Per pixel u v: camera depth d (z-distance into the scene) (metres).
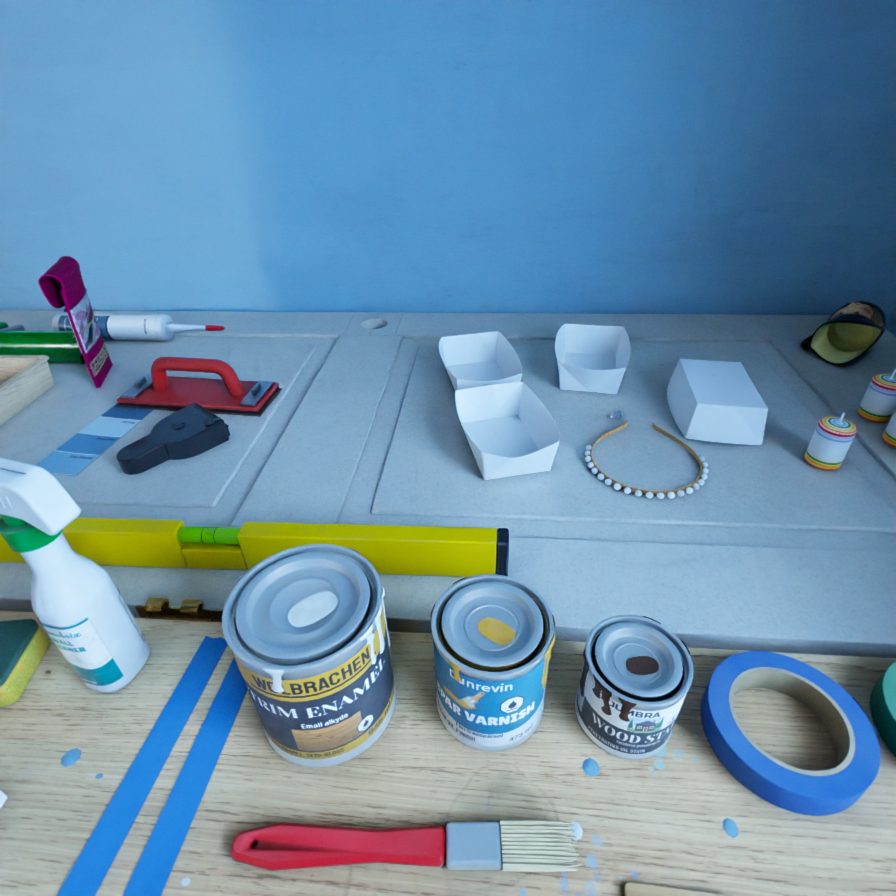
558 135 0.958
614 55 0.888
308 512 0.648
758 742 0.419
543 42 0.885
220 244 1.116
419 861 0.355
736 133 0.935
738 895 0.344
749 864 0.357
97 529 0.561
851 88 0.887
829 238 1.018
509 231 1.056
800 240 1.024
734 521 0.620
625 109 0.928
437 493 0.673
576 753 0.416
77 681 0.475
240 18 0.899
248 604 0.384
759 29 0.854
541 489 0.674
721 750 0.404
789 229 1.014
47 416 0.846
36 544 0.380
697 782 0.397
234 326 1.107
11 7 0.916
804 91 0.894
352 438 0.772
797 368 0.904
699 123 0.931
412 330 1.068
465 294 1.135
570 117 0.941
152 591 0.558
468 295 1.135
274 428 0.809
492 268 1.100
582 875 0.354
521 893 0.347
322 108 0.964
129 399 0.853
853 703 0.417
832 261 1.040
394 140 0.983
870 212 0.988
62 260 0.859
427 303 1.152
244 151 1.013
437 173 1.008
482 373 0.920
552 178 0.998
